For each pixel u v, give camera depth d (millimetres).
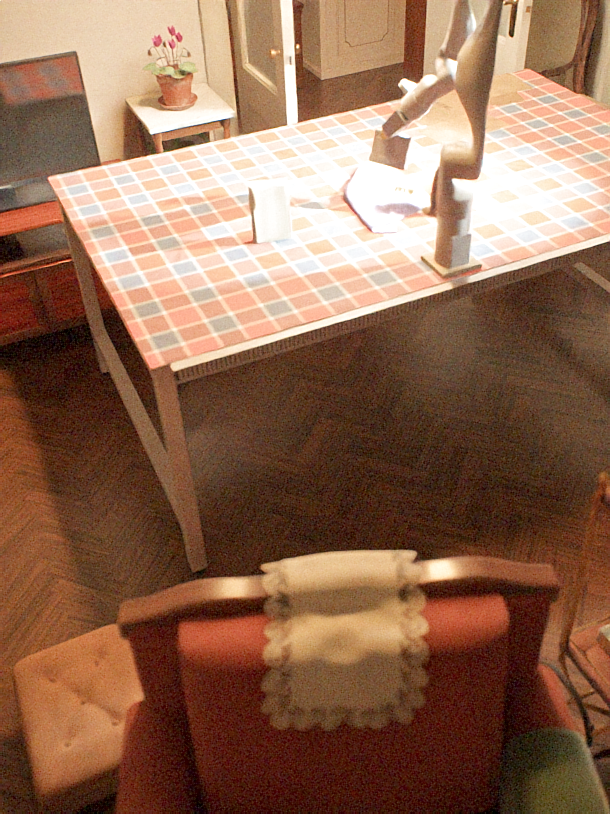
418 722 1527
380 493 2938
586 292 3789
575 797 1528
